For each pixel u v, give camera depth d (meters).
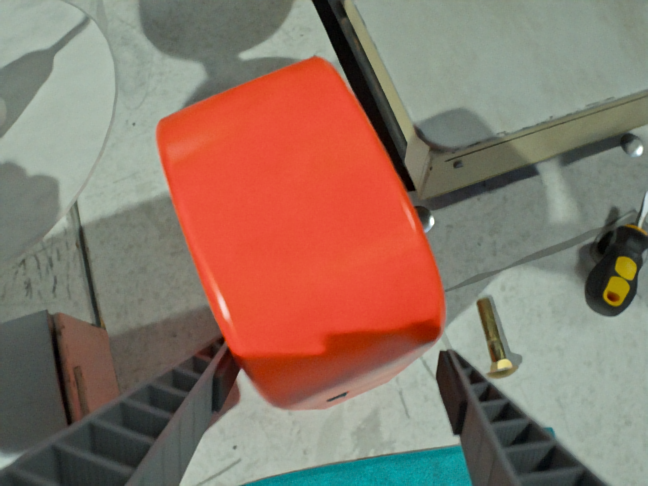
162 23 0.466
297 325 0.119
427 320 0.127
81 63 0.215
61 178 0.199
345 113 0.128
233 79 0.441
